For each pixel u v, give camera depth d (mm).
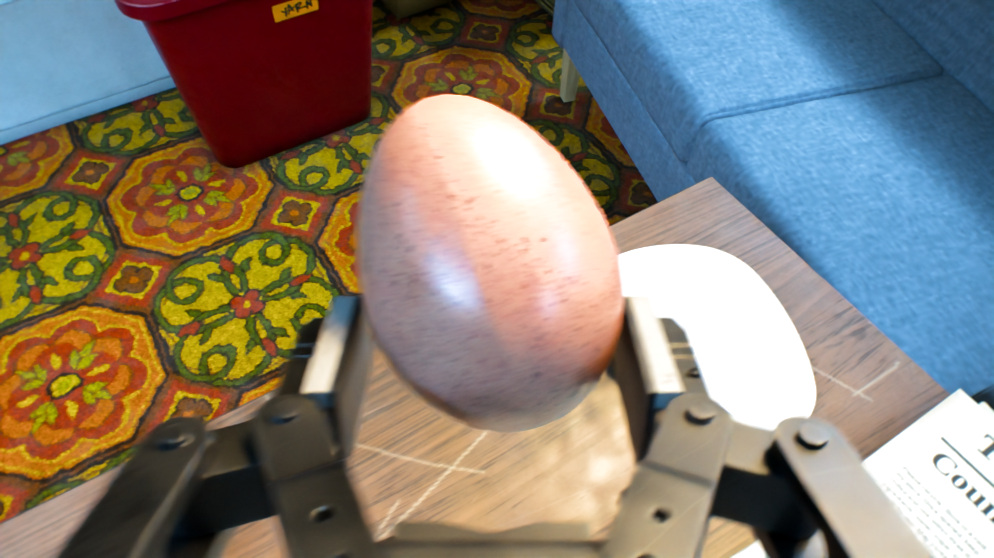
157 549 114
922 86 1180
